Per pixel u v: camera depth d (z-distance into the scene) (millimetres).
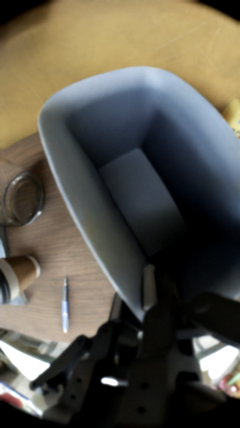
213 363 192
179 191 172
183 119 99
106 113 114
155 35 60
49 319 189
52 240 203
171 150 140
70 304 193
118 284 62
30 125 197
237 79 99
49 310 191
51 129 75
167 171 173
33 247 202
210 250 119
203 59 86
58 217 206
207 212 134
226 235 114
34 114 174
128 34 61
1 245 185
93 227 67
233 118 130
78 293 195
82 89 80
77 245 202
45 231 204
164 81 84
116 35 62
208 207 129
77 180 73
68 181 70
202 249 130
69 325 188
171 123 115
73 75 122
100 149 167
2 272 107
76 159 81
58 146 74
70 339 184
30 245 202
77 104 89
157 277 70
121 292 61
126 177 206
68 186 69
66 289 188
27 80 98
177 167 147
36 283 196
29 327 185
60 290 195
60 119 86
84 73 124
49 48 60
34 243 203
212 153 92
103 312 191
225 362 184
